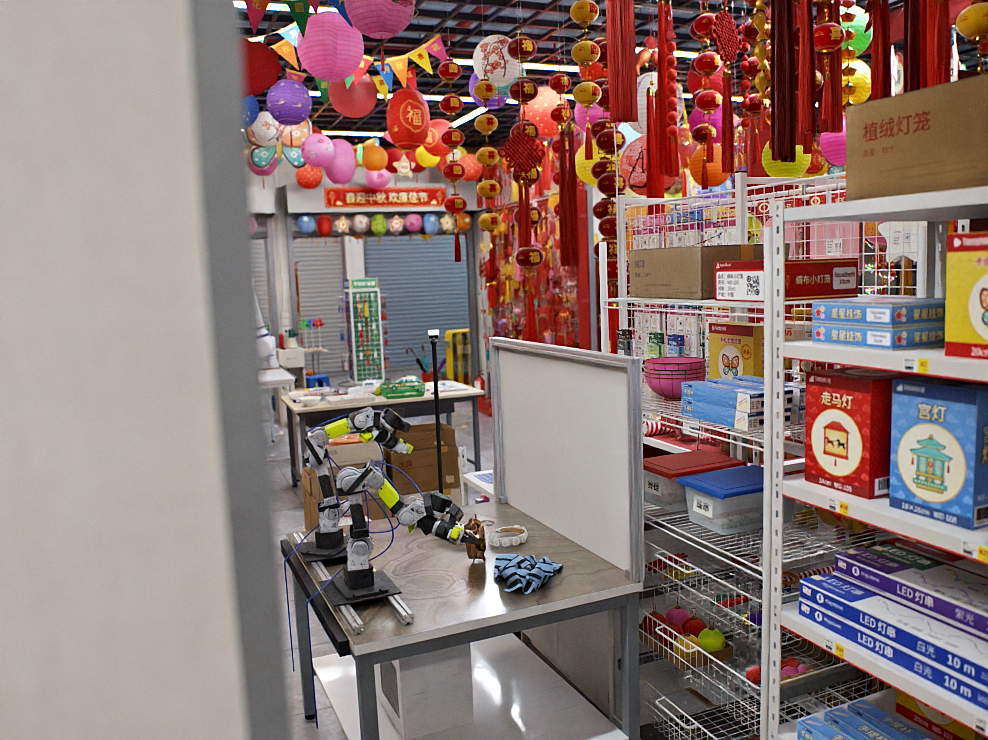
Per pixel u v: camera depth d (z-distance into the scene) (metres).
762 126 3.039
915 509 1.678
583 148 5.188
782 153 3.053
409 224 9.779
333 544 2.776
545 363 2.987
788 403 2.192
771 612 2.064
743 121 3.744
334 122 8.355
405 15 3.317
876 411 1.781
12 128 0.491
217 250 0.543
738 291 2.201
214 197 0.539
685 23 5.340
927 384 1.628
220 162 0.538
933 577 1.834
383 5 3.237
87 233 0.514
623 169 4.905
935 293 2.178
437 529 2.434
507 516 3.229
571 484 2.881
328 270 13.970
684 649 2.428
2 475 0.508
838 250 2.547
